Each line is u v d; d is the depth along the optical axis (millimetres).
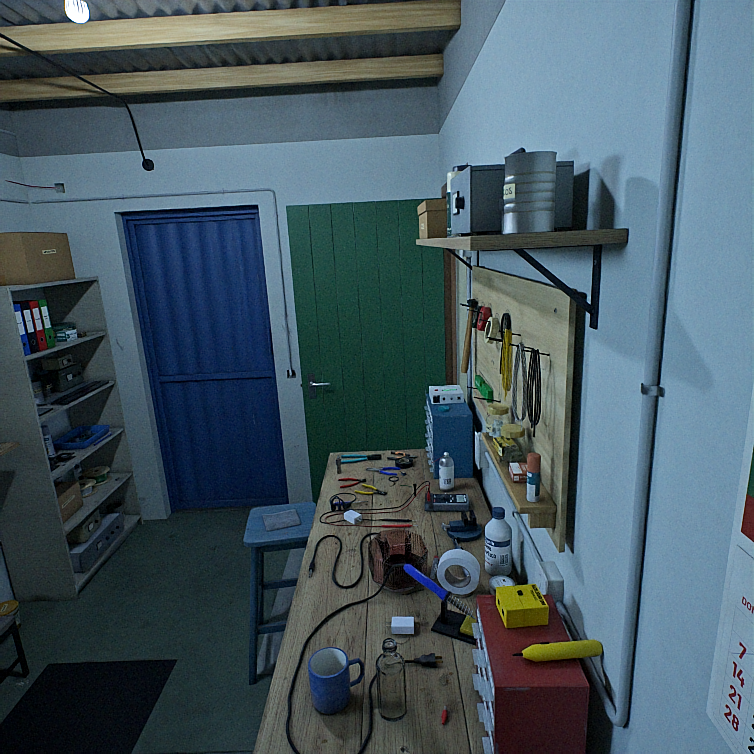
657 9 627
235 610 2701
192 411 3595
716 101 526
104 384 3231
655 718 714
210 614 2681
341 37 2387
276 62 2654
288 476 3573
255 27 2054
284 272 3223
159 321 3438
